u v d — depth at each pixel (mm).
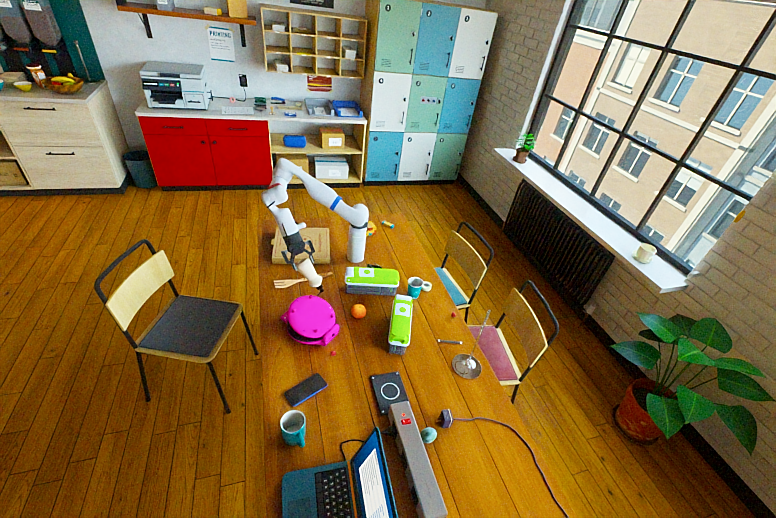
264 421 1307
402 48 3519
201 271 2915
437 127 4138
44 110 2965
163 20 3282
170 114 3254
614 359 2772
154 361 2255
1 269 2659
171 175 3592
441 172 4530
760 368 1946
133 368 2202
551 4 3078
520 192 3461
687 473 2152
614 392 2535
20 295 2504
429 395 1476
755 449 1999
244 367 2305
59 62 3236
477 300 3083
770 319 1882
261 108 3668
